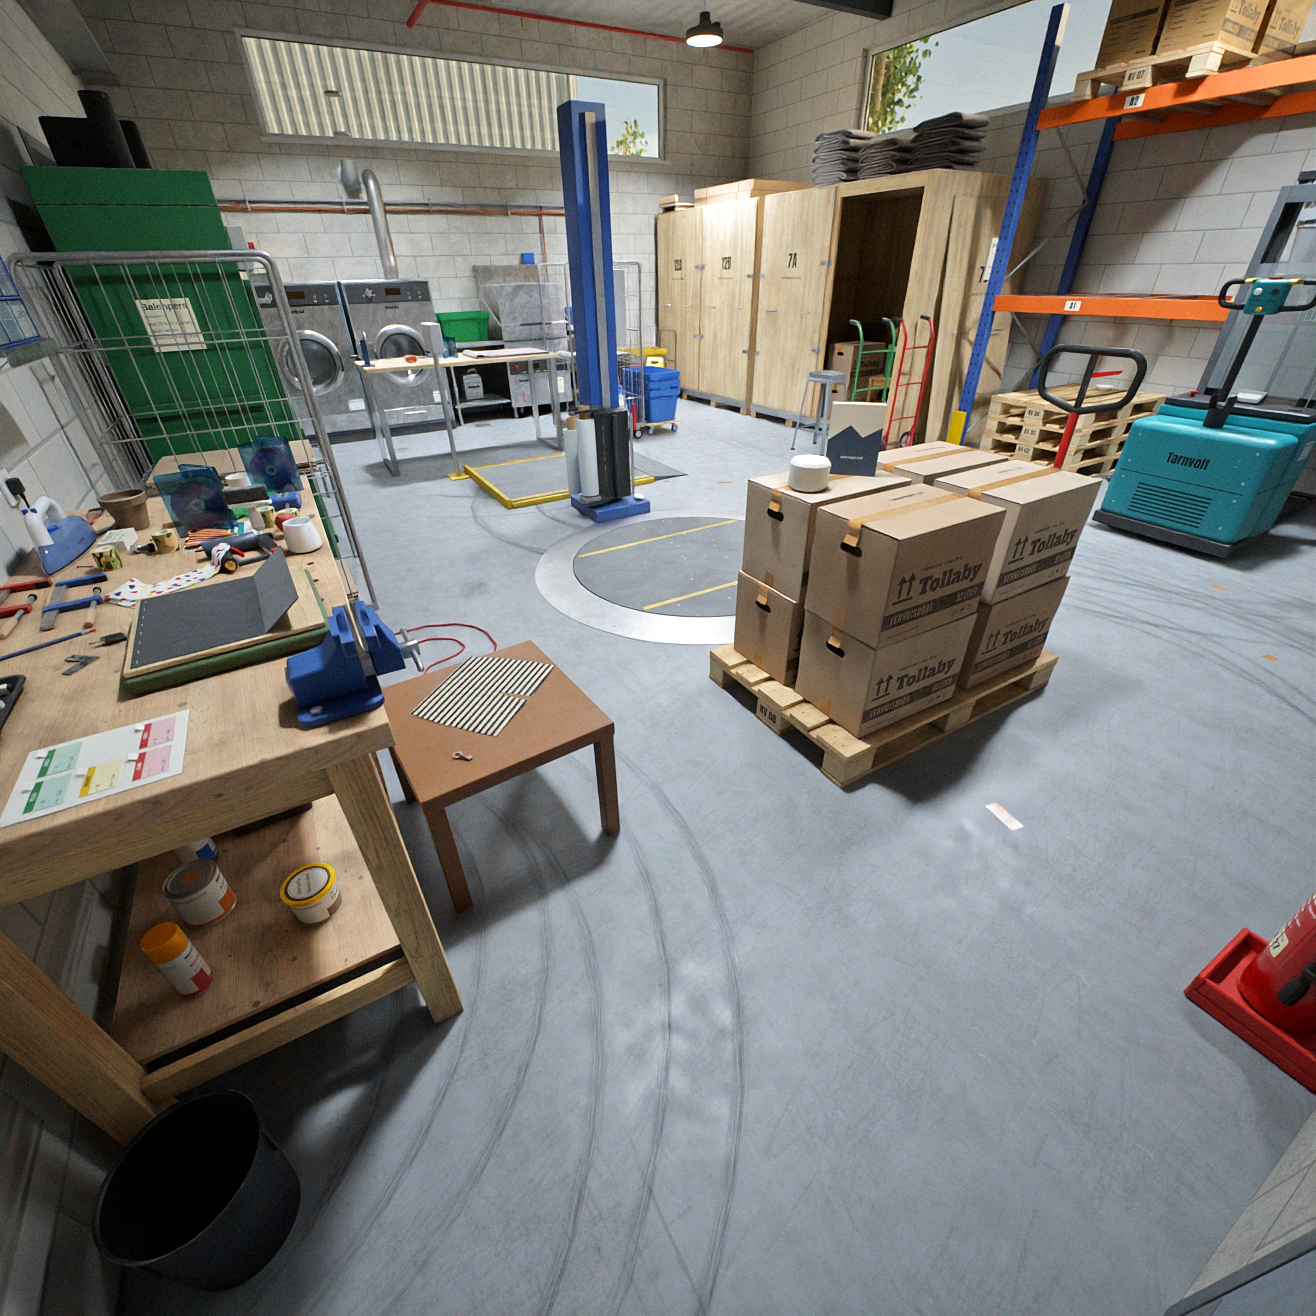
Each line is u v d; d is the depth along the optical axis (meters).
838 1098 1.296
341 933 1.375
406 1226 1.130
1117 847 1.839
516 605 3.268
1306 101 3.859
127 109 5.300
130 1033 1.195
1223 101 4.159
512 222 7.165
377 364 5.218
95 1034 1.053
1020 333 5.889
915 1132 1.241
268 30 5.551
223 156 5.733
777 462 5.593
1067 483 2.071
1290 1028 1.335
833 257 5.698
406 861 1.161
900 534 1.696
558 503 4.709
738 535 3.986
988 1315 1.016
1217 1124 1.237
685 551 3.775
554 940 1.619
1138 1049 1.362
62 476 2.021
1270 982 1.341
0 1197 0.888
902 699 2.086
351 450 6.319
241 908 1.434
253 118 5.714
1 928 1.076
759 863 1.818
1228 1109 1.258
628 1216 1.138
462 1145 1.237
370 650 0.955
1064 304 4.524
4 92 2.743
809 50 6.928
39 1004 0.942
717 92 7.594
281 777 0.918
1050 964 1.535
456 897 1.652
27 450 1.818
